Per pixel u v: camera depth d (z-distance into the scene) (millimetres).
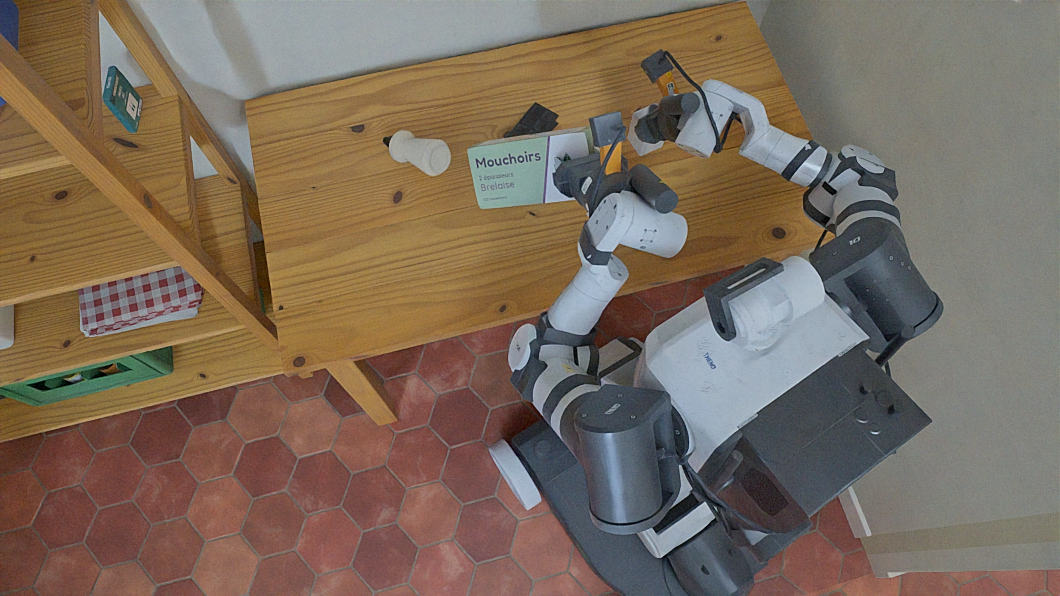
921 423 815
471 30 1584
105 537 1925
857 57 1482
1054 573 1938
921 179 1380
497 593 1897
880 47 1403
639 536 1717
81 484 1978
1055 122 1055
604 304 1046
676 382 866
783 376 851
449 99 1560
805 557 1945
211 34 1399
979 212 1251
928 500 1606
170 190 1373
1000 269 1234
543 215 1459
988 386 1332
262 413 2061
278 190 1468
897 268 908
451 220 1451
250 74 1526
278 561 1914
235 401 2072
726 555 1608
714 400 843
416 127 1532
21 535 1921
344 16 1450
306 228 1438
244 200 1805
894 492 1739
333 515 1961
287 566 1910
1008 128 1144
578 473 1850
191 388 1982
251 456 2015
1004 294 1239
